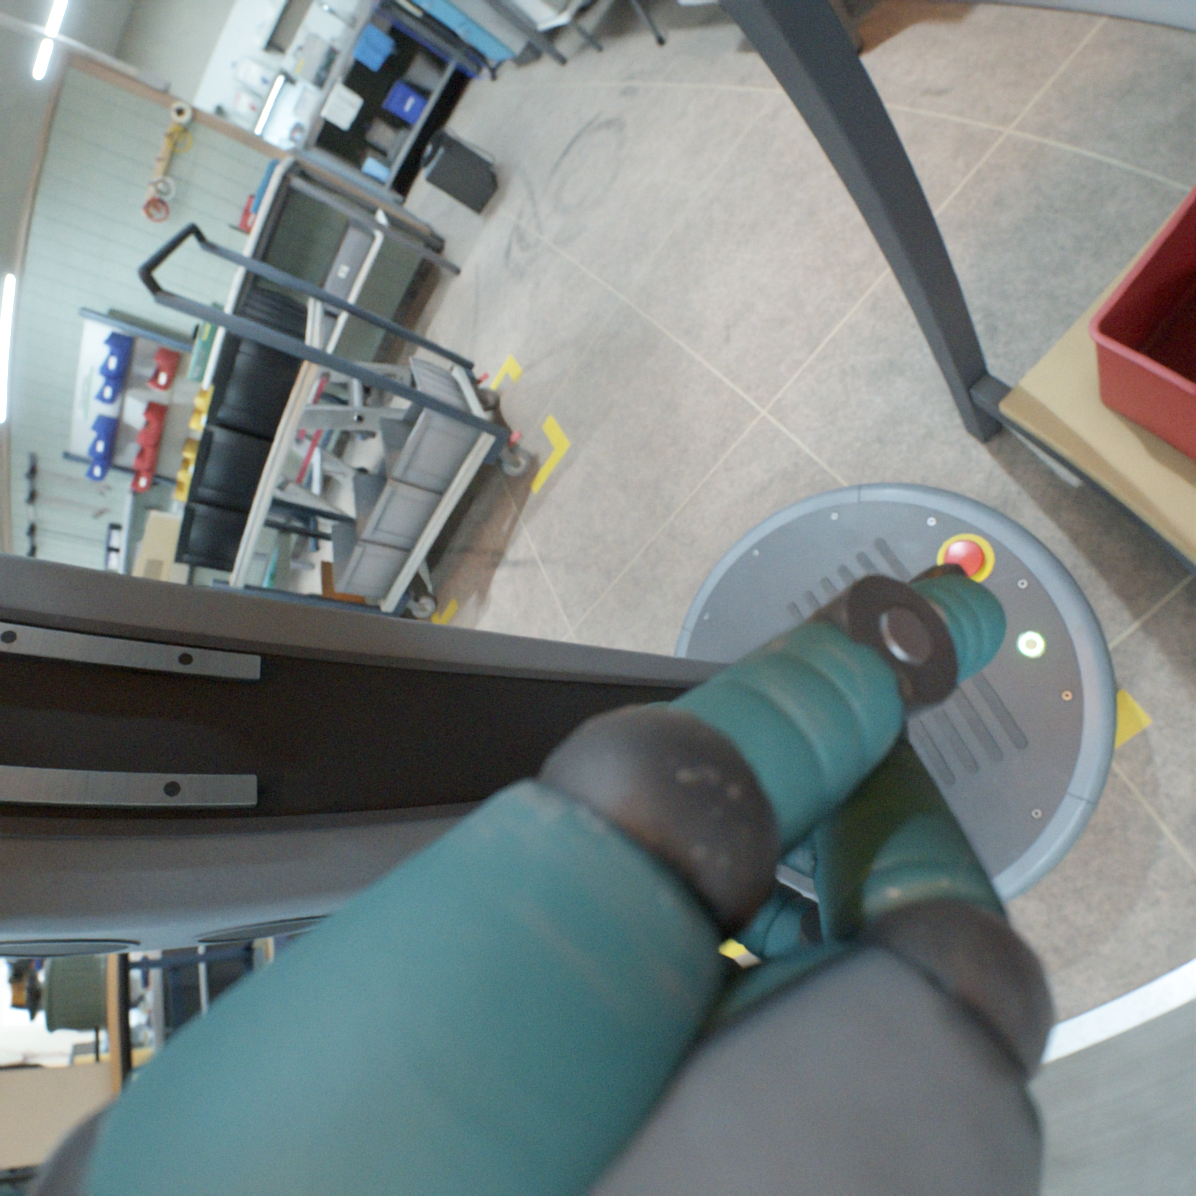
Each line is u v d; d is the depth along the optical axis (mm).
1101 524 473
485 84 2795
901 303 685
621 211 1281
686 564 911
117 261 1859
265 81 2759
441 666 253
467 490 1620
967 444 597
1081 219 502
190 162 1728
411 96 3061
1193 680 387
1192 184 397
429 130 3648
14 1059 1871
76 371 2087
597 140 1473
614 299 1223
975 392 472
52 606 148
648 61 1353
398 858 183
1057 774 325
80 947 127
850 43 207
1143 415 324
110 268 1863
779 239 873
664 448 1003
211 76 2733
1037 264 544
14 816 108
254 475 1073
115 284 1921
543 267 1546
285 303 1067
